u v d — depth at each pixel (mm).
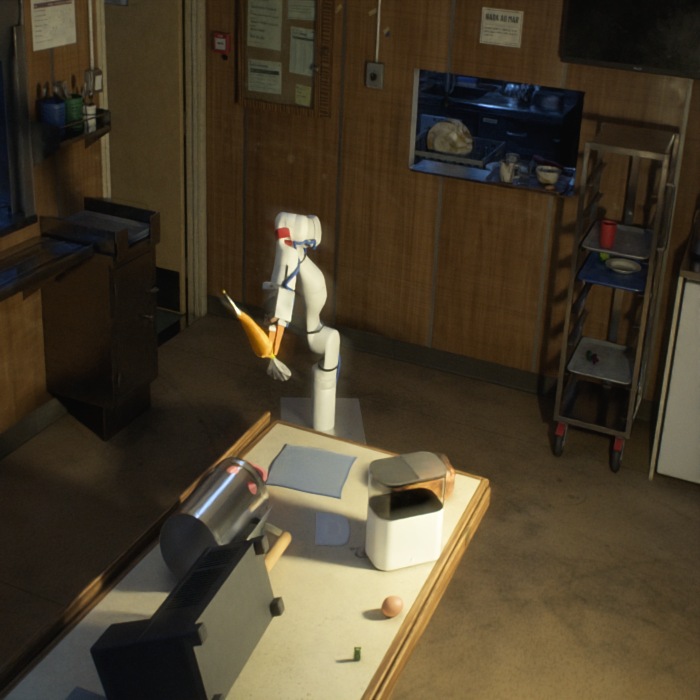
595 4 4705
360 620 2482
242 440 3157
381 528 2621
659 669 3603
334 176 5601
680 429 4609
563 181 5274
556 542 4257
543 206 5171
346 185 5586
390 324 5716
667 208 4767
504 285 5376
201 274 6051
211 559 2352
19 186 4548
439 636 3695
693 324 4453
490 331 5481
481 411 5257
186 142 5837
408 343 5702
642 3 4622
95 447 4731
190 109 5765
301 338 5940
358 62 5358
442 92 8043
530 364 5441
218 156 5865
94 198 4856
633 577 4072
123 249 4496
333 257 5744
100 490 4416
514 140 7391
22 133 4403
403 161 5412
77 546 4053
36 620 3652
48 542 4066
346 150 5528
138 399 4985
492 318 5455
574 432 5112
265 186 5794
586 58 4788
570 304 4656
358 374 5561
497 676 3527
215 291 6137
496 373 5535
